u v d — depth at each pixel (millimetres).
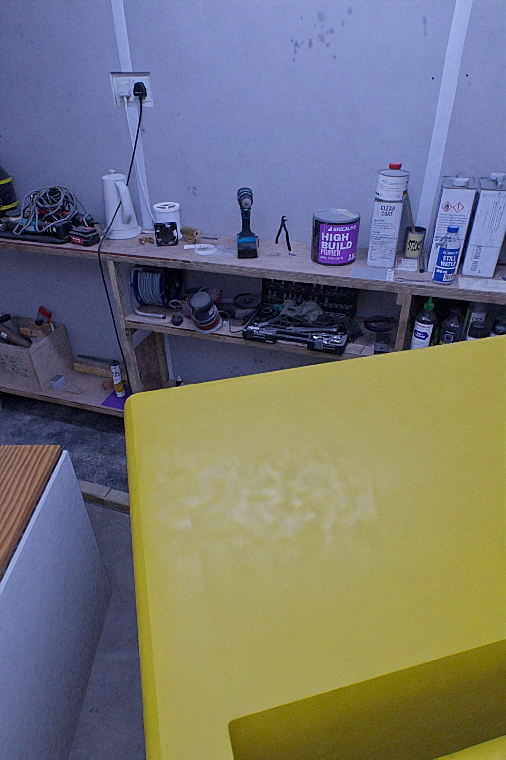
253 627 485
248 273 1843
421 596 508
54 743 1384
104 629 1808
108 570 2014
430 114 1651
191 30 1746
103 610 1826
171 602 508
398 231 1709
